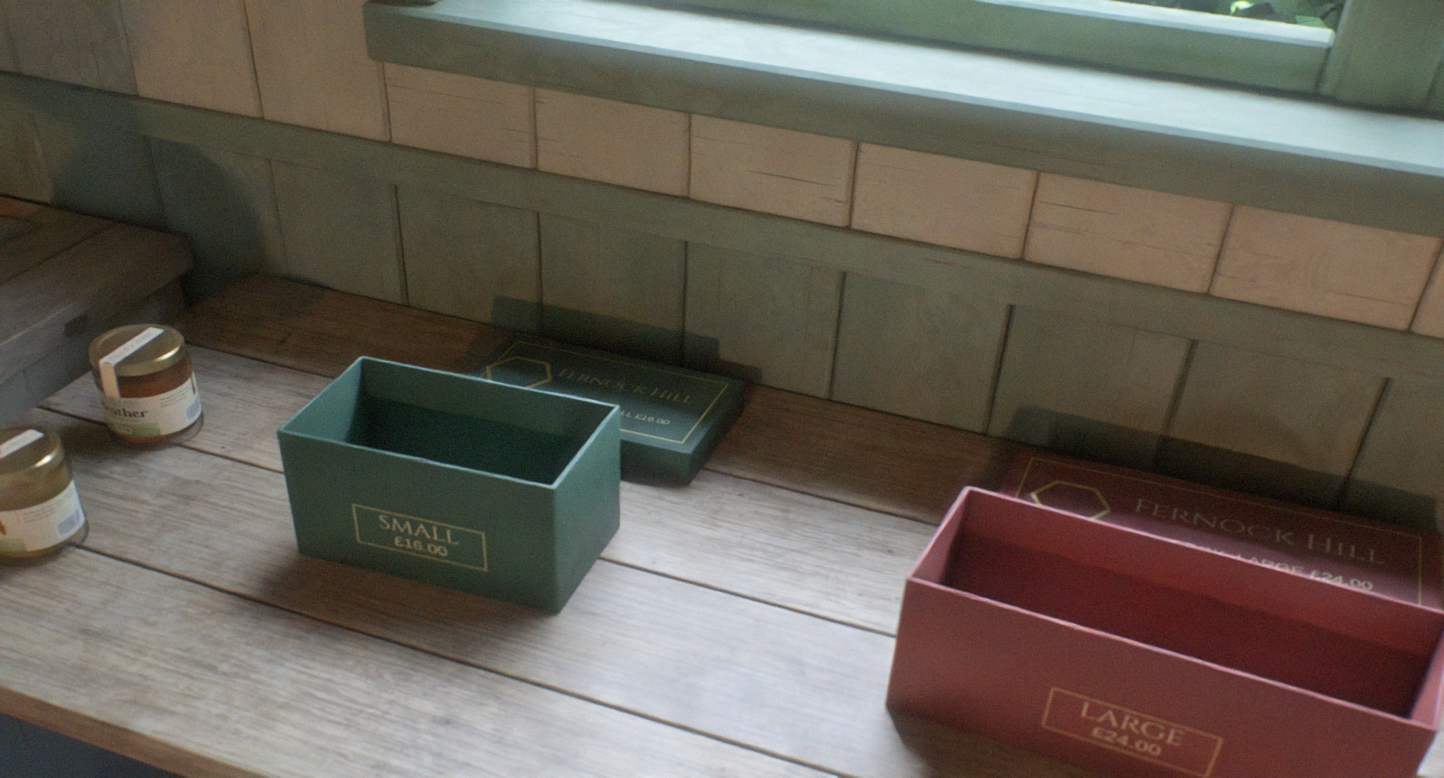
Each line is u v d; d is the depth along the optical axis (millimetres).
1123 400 1053
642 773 815
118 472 1040
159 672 871
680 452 1029
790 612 932
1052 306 1023
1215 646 862
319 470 913
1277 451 1032
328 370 1163
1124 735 797
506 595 929
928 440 1102
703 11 1077
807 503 1031
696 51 1004
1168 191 932
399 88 1129
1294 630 832
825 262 1070
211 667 876
